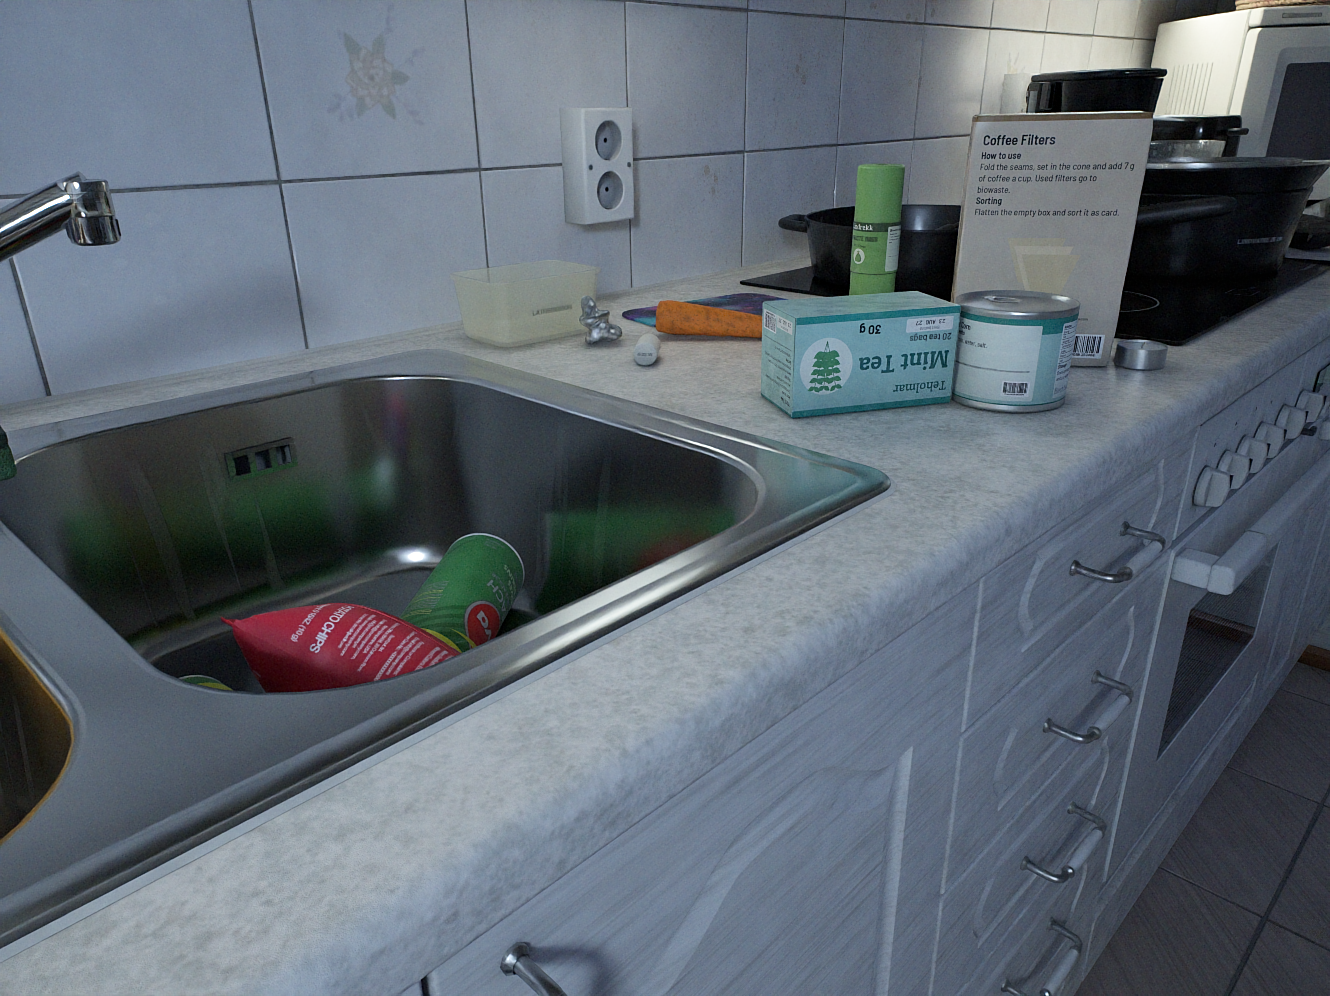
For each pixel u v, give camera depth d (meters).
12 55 0.665
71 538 0.654
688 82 1.119
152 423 0.685
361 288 0.890
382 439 0.807
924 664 0.561
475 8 0.901
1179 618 0.988
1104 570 0.772
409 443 0.813
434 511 0.833
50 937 0.264
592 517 0.711
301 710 0.353
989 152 0.753
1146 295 1.054
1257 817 1.597
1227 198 1.030
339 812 0.307
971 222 0.775
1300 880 1.472
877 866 0.588
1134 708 0.959
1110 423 0.661
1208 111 1.818
